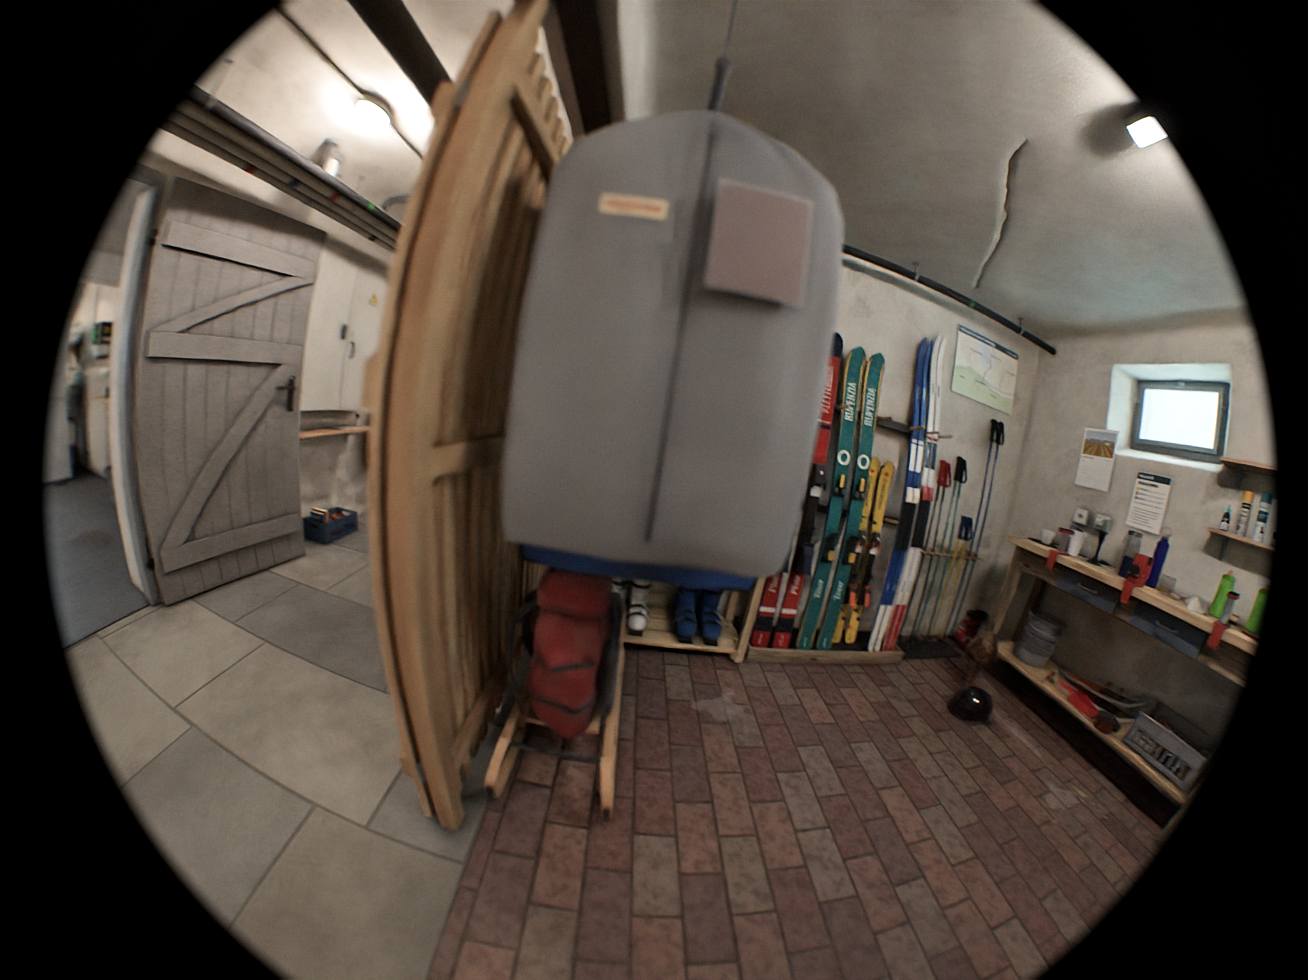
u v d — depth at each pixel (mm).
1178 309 692
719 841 819
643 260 567
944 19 339
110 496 1193
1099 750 915
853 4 402
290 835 466
